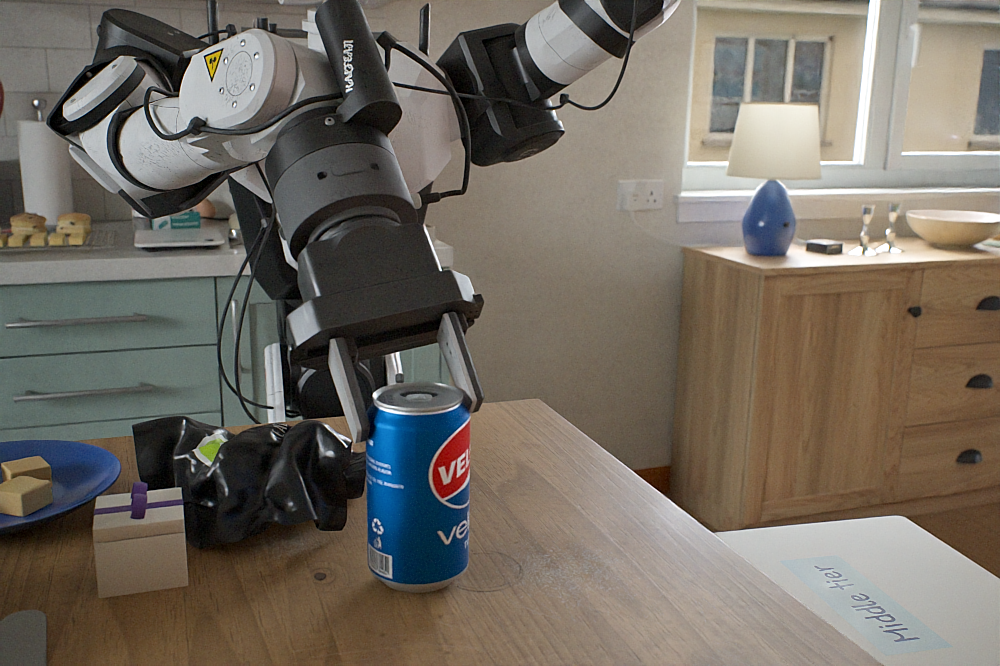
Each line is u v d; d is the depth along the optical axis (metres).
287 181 0.619
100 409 1.866
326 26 0.651
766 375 2.597
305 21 1.094
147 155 0.769
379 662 0.522
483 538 0.673
